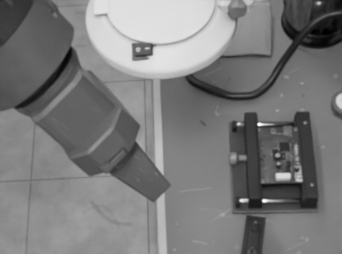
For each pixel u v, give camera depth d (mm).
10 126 2123
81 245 1899
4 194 1995
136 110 2135
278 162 974
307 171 971
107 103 529
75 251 1890
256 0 806
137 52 772
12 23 480
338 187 996
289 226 966
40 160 2052
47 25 500
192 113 1076
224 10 805
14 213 1960
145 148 2060
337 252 941
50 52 499
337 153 1026
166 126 1065
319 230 960
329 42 1128
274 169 979
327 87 1092
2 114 2148
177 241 961
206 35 785
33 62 493
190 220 978
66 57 533
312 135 1045
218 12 802
